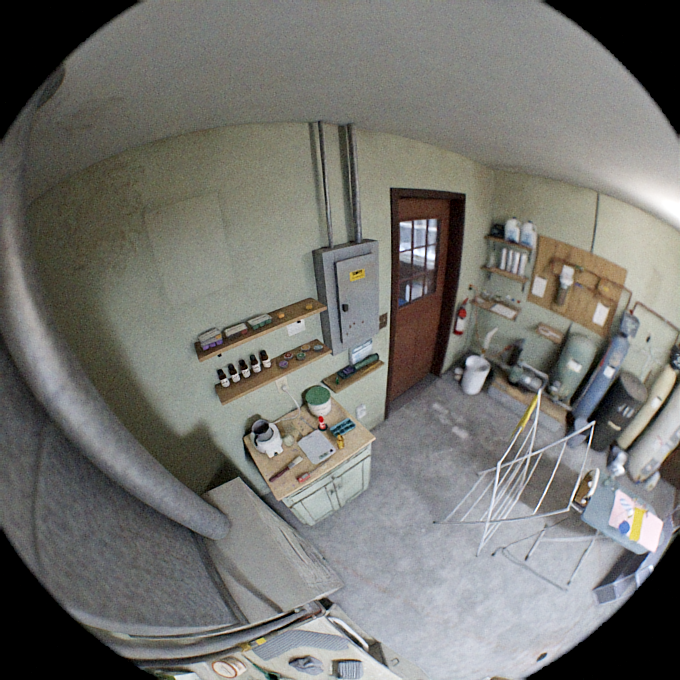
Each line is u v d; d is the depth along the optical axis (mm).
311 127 835
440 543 1266
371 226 1294
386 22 151
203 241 820
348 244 1195
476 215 1967
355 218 1146
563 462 1507
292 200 968
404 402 2547
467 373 2449
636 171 264
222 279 937
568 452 1571
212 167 702
